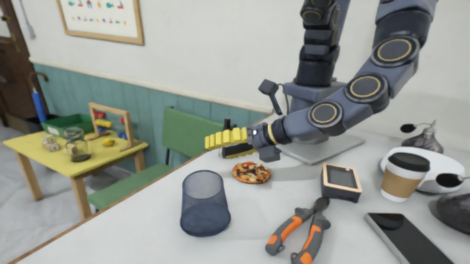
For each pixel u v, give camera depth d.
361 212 0.490
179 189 0.526
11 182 1.932
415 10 0.315
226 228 0.431
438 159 0.595
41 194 1.753
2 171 2.062
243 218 0.455
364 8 0.791
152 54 1.329
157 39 1.271
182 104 1.345
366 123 0.908
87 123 1.672
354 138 0.800
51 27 1.703
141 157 1.616
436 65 0.756
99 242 0.397
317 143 0.744
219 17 1.050
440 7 0.709
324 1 0.503
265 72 1.033
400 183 0.499
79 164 1.330
